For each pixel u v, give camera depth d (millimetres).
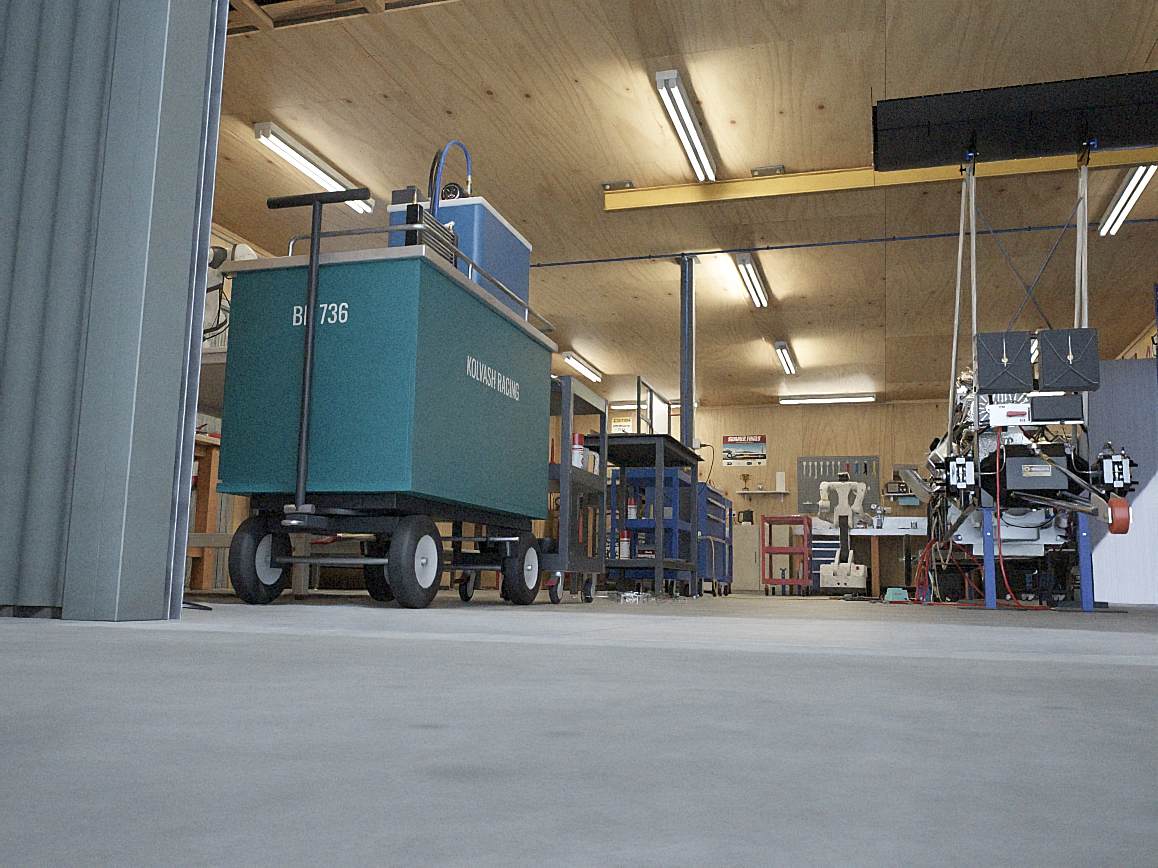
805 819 309
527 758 409
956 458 4383
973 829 300
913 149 4463
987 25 4606
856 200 6710
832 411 13905
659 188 6515
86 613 1577
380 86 5290
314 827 287
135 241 1656
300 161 6040
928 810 325
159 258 1674
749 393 13410
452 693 644
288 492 2738
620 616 2374
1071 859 268
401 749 424
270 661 867
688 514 7646
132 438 1603
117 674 723
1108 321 9542
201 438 5994
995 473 4351
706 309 9409
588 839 280
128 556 1587
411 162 6243
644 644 1236
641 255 7912
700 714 562
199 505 6136
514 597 3415
